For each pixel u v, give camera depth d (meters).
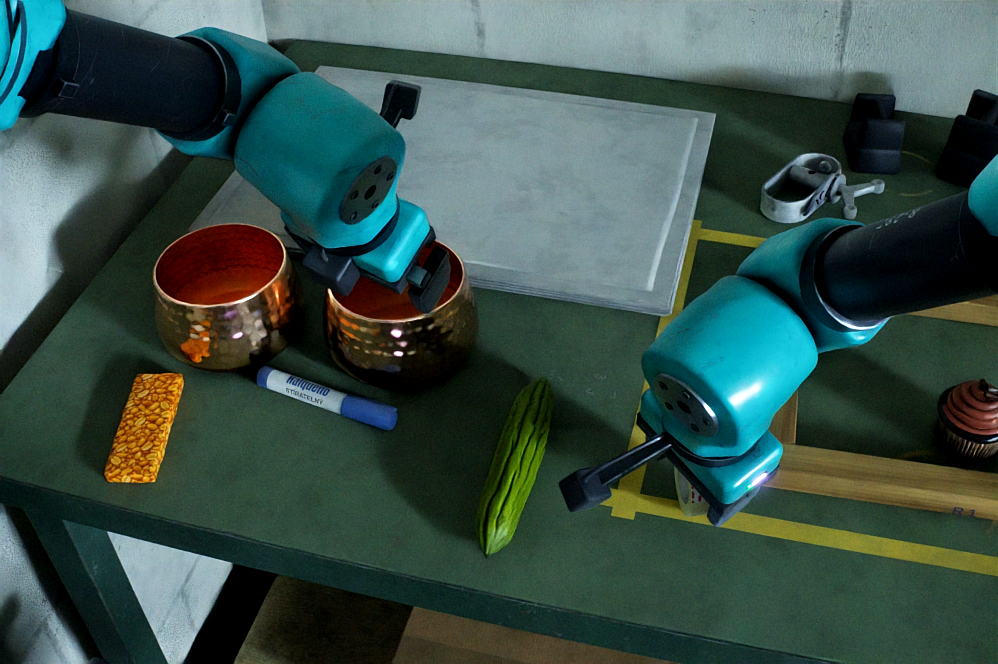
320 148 0.644
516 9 1.358
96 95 0.541
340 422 0.938
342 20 1.436
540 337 1.010
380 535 0.848
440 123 1.259
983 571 0.801
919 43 1.240
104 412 0.953
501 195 1.150
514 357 0.992
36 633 1.169
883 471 0.849
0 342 1.038
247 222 1.128
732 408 0.628
